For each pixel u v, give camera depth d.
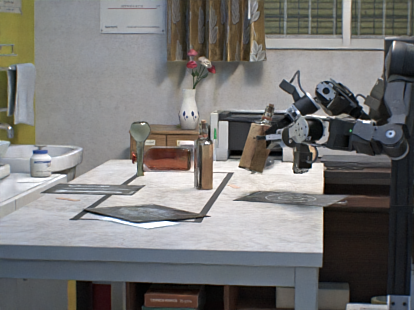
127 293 4.222
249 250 2.119
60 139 4.701
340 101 2.959
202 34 4.526
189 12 4.471
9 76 4.203
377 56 4.498
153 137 4.280
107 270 2.162
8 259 2.181
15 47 4.406
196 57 4.463
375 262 4.552
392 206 2.875
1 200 2.891
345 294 4.434
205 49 4.564
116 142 4.671
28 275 2.180
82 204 2.707
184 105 4.308
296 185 3.098
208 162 2.972
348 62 4.515
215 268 2.138
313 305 2.125
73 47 4.653
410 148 2.854
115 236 2.263
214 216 2.533
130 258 2.144
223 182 3.153
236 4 4.442
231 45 4.405
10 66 4.190
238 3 4.458
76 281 4.483
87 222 2.436
